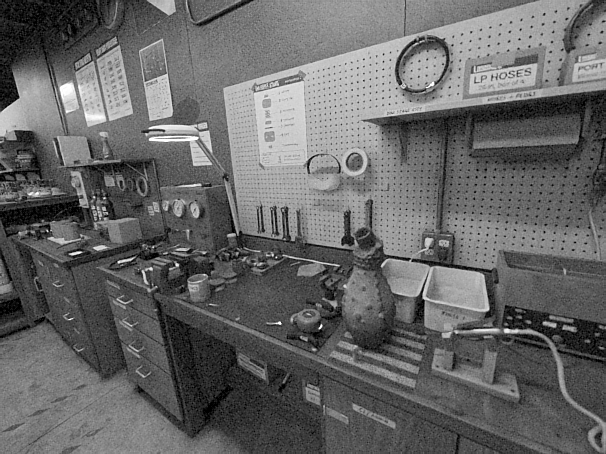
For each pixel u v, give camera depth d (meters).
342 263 1.263
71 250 1.711
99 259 1.721
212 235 1.505
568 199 0.778
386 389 0.593
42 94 2.884
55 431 1.439
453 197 0.942
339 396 0.691
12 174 4.362
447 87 0.874
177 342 1.253
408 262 1.023
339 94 1.075
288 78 1.181
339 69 1.051
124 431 1.425
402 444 0.617
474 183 0.898
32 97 3.079
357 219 1.165
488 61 0.671
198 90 1.545
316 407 1.276
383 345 0.727
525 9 0.731
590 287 0.596
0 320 2.410
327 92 1.100
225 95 1.407
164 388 1.354
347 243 1.220
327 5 1.042
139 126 1.973
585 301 0.606
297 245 1.323
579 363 0.625
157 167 1.971
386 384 0.605
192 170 1.752
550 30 0.715
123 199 2.341
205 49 1.441
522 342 0.707
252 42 1.269
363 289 0.666
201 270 1.147
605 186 0.684
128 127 2.061
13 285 2.374
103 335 1.775
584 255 0.787
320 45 1.095
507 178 0.845
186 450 1.315
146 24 1.653
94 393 1.682
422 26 0.892
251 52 1.286
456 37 0.829
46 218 2.752
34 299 2.447
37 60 2.743
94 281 1.707
